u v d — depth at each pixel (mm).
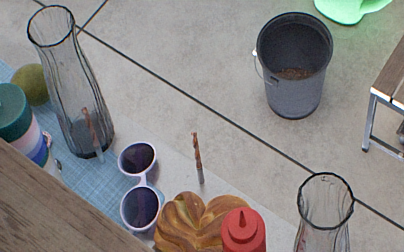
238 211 753
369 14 2326
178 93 2214
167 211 914
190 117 2167
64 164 1008
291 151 2087
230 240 749
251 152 2093
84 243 339
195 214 898
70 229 343
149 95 2216
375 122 2119
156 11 2386
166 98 2207
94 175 996
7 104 803
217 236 879
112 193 981
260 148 2098
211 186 979
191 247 875
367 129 1985
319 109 2154
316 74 1957
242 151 2096
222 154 2095
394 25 2297
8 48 1122
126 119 1043
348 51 2256
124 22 2370
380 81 1854
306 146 2092
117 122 1041
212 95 2202
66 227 344
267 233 940
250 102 2181
